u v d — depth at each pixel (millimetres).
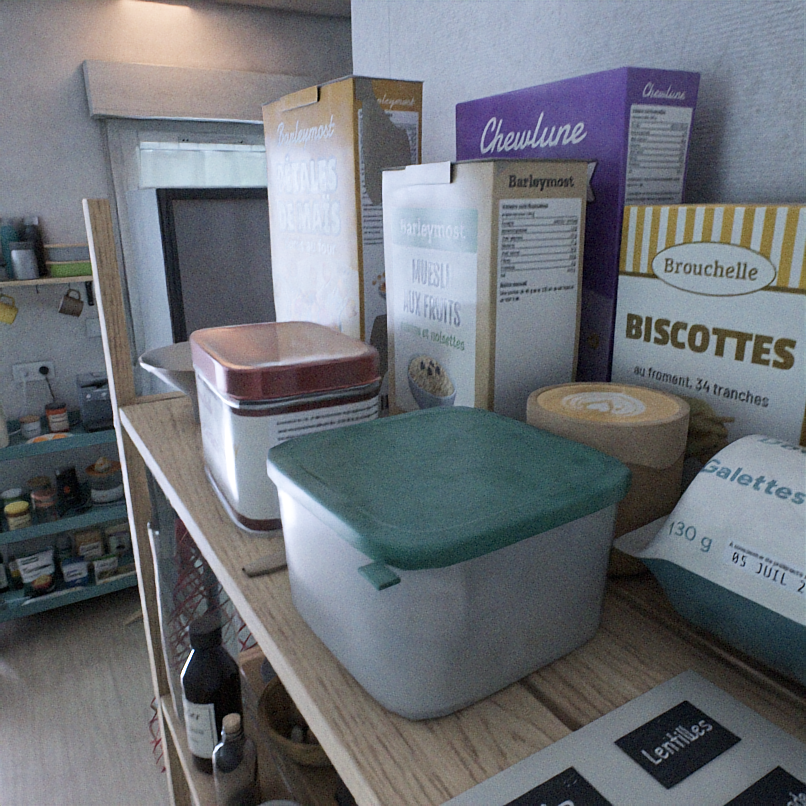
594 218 436
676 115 423
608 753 243
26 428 2864
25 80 2722
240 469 399
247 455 391
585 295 453
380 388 590
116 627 2955
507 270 386
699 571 275
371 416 418
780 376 337
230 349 430
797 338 327
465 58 675
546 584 292
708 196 472
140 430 599
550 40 575
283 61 3224
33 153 2796
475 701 271
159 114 2901
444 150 731
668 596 296
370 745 250
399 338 495
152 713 2454
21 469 3065
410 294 469
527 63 603
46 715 2452
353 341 446
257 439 387
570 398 376
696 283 368
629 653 298
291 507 406
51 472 3135
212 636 634
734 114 447
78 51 2791
